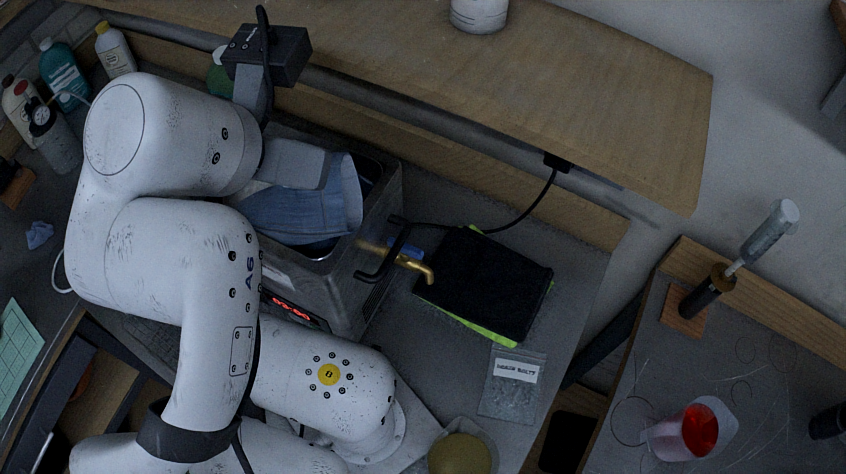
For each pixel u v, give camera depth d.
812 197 0.539
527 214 0.831
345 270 0.575
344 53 0.502
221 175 0.322
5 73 0.877
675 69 0.509
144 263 0.236
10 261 0.837
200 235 0.240
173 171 0.266
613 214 0.798
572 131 0.451
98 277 0.245
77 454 0.228
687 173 0.431
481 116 0.469
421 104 0.852
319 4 0.551
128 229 0.243
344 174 0.571
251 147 0.346
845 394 0.678
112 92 0.238
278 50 0.373
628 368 0.738
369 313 0.754
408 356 0.772
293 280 0.598
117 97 0.237
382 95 0.882
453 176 0.921
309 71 0.922
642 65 0.507
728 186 0.631
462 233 0.846
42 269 0.830
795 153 0.511
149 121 0.236
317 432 0.696
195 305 0.230
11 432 0.664
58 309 0.789
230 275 0.248
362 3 0.550
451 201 0.913
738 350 0.745
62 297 0.802
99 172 0.243
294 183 0.401
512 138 0.809
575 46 0.516
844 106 0.406
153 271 0.236
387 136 0.920
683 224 0.748
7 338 0.744
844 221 0.523
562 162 0.694
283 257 0.549
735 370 0.727
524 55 0.504
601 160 0.434
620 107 0.470
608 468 0.660
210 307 0.236
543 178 0.850
